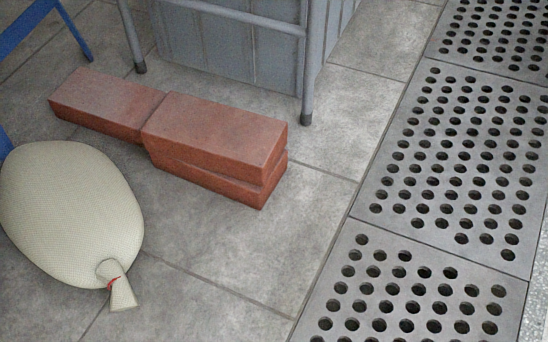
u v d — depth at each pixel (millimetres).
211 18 946
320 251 802
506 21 1109
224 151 795
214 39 985
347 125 957
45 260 761
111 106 950
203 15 949
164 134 825
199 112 850
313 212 846
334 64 1063
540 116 940
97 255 752
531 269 762
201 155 814
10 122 1019
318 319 737
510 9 1147
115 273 724
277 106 998
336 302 781
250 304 757
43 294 788
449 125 941
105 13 1221
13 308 778
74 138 982
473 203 837
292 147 934
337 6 1000
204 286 779
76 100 966
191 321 747
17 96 1064
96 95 970
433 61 1047
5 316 770
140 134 917
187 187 894
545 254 774
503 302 734
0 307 780
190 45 1029
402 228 818
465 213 827
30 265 821
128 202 795
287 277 779
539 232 802
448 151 905
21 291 794
